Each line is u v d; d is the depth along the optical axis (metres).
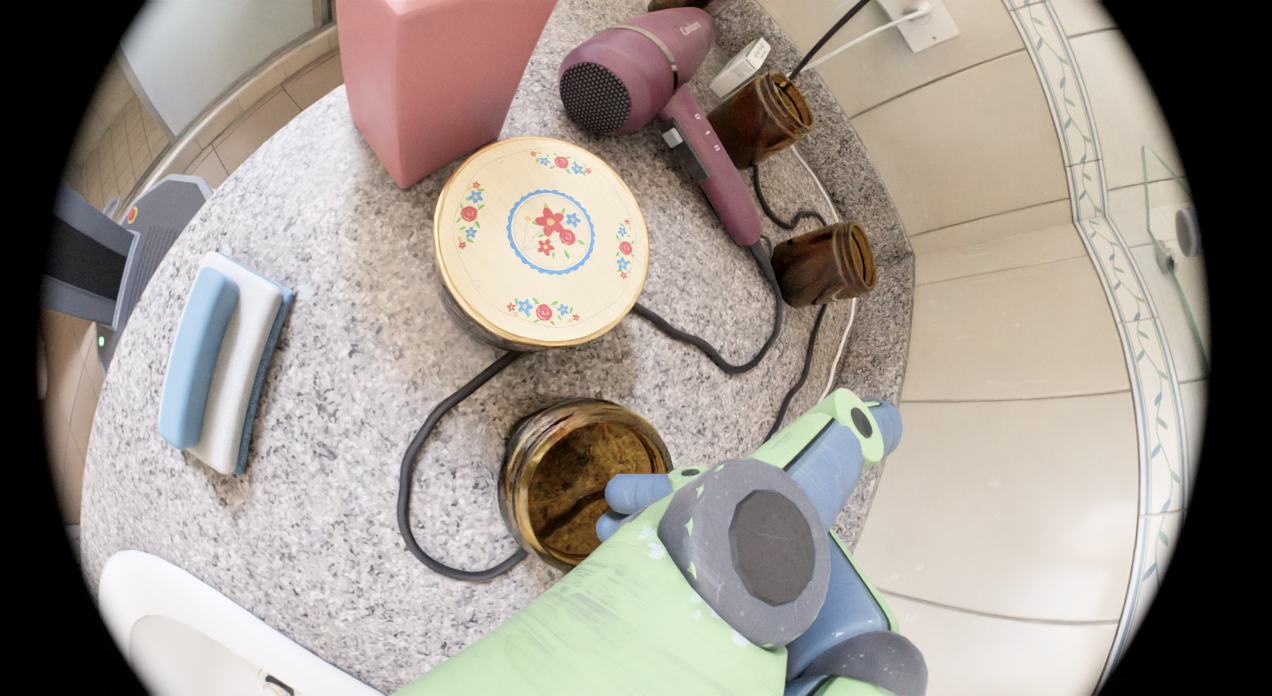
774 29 0.286
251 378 0.108
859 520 0.245
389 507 0.152
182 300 0.088
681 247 0.268
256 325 0.108
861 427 0.054
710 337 0.275
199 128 0.367
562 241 0.158
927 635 0.133
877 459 0.051
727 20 0.307
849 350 0.396
